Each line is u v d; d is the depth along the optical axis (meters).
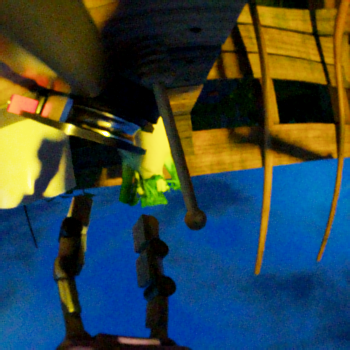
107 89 0.095
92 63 0.063
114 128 0.123
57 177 0.262
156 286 0.112
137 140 0.357
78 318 0.077
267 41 0.597
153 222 0.147
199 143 0.662
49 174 0.250
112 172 0.675
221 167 0.675
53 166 0.256
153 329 0.095
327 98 0.770
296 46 0.595
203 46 0.129
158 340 0.078
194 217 0.120
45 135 0.242
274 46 0.600
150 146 0.366
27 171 0.224
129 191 0.390
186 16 0.079
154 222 0.148
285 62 0.611
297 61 0.608
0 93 0.103
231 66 0.618
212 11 0.074
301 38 0.586
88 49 0.054
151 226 0.144
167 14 0.075
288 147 0.665
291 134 0.657
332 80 0.616
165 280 0.117
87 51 0.054
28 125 0.219
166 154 0.404
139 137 0.357
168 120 0.116
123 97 0.107
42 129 0.237
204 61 0.157
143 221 0.145
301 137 0.659
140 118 0.126
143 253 0.130
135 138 0.357
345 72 0.624
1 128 0.201
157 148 0.374
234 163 0.673
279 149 0.666
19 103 0.105
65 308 0.076
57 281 0.088
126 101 0.110
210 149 0.665
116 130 0.124
